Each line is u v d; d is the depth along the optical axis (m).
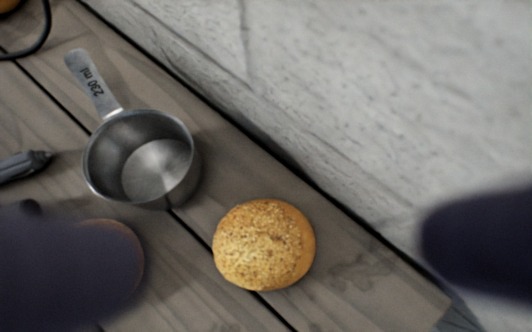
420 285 0.227
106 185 0.234
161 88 0.298
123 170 0.268
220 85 0.239
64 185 0.268
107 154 0.244
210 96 0.283
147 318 0.228
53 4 0.344
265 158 0.268
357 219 0.257
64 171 0.272
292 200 0.254
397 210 0.186
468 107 0.092
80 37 0.326
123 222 0.254
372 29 0.095
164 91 0.297
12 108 0.298
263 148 0.293
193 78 0.277
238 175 0.264
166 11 0.200
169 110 0.289
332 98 0.141
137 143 0.268
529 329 0.185
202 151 0.273
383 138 0.137
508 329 0.209
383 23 0.090
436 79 0.092
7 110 0.298
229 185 0.261
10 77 0.311
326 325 0.221
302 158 0.236
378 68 0.106
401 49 0.093
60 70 0.312
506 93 0.080
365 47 0.103
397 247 0.240
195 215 0.253
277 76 0.162
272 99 0.189
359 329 0.219
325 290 0.229
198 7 0.164
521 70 0.073
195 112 0.287
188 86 0.312
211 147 0.274
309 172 0.250
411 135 0.121
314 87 0.144
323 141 0.184
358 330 0.219
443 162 0.120
